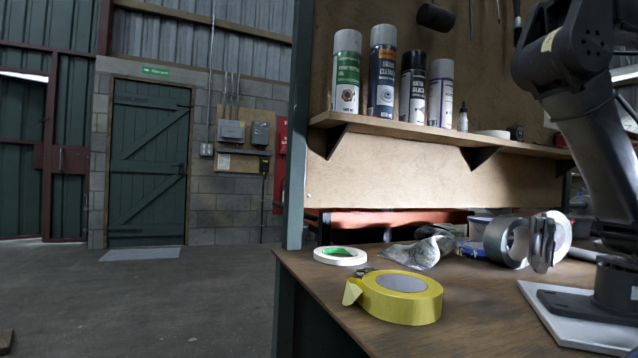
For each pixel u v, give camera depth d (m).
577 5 0.290
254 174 3.895
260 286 2.426
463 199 0.917
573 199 2.266
